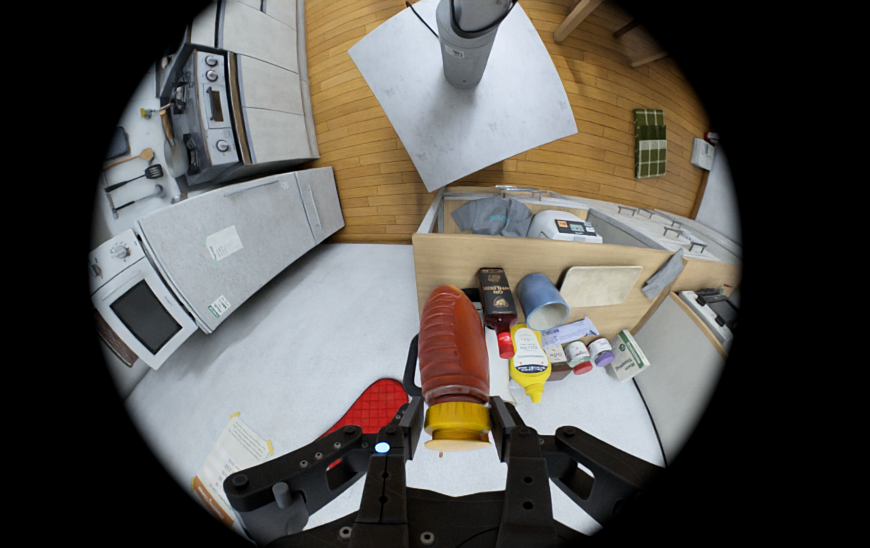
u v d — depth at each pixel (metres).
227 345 0.515
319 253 1.278
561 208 0.566
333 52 0.664
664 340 0.207
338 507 0.160
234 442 0.219
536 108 0.270
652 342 0.246
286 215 0.771
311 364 0.498
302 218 0.885
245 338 0.564
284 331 0.620
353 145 1.014
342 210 1.302
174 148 0.280
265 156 0.665
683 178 0.442
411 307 0.734
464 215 0.677
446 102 0.312
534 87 0.245
